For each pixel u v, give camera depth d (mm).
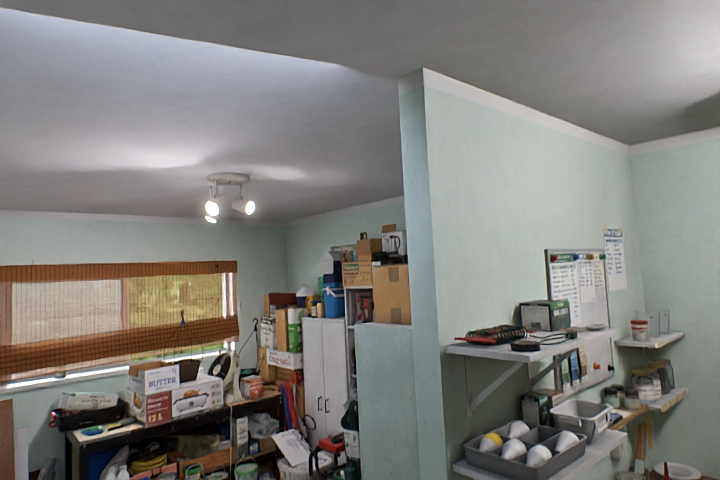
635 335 2026
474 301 1410
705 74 1500
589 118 1900
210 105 1554
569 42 1236
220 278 4355
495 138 1564
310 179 2833
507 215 1572
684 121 2008
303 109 1635
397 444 1432
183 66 1263
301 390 4082
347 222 4131
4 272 3285
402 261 3360
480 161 1494
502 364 1478
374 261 3443
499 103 1599
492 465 1202
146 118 1647
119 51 1165
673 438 2238
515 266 1578
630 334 2187
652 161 2317
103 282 3711
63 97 1429
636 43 1260
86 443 3056
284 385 4103
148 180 2639
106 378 3704
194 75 1322
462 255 1390
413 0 1008
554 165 1828
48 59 1188
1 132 1717
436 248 1314
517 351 1156
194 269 4175
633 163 2382
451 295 1340
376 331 1509
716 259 2117
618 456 1907
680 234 2224
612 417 1729
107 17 1015
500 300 1502
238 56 1222
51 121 1630
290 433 3814
